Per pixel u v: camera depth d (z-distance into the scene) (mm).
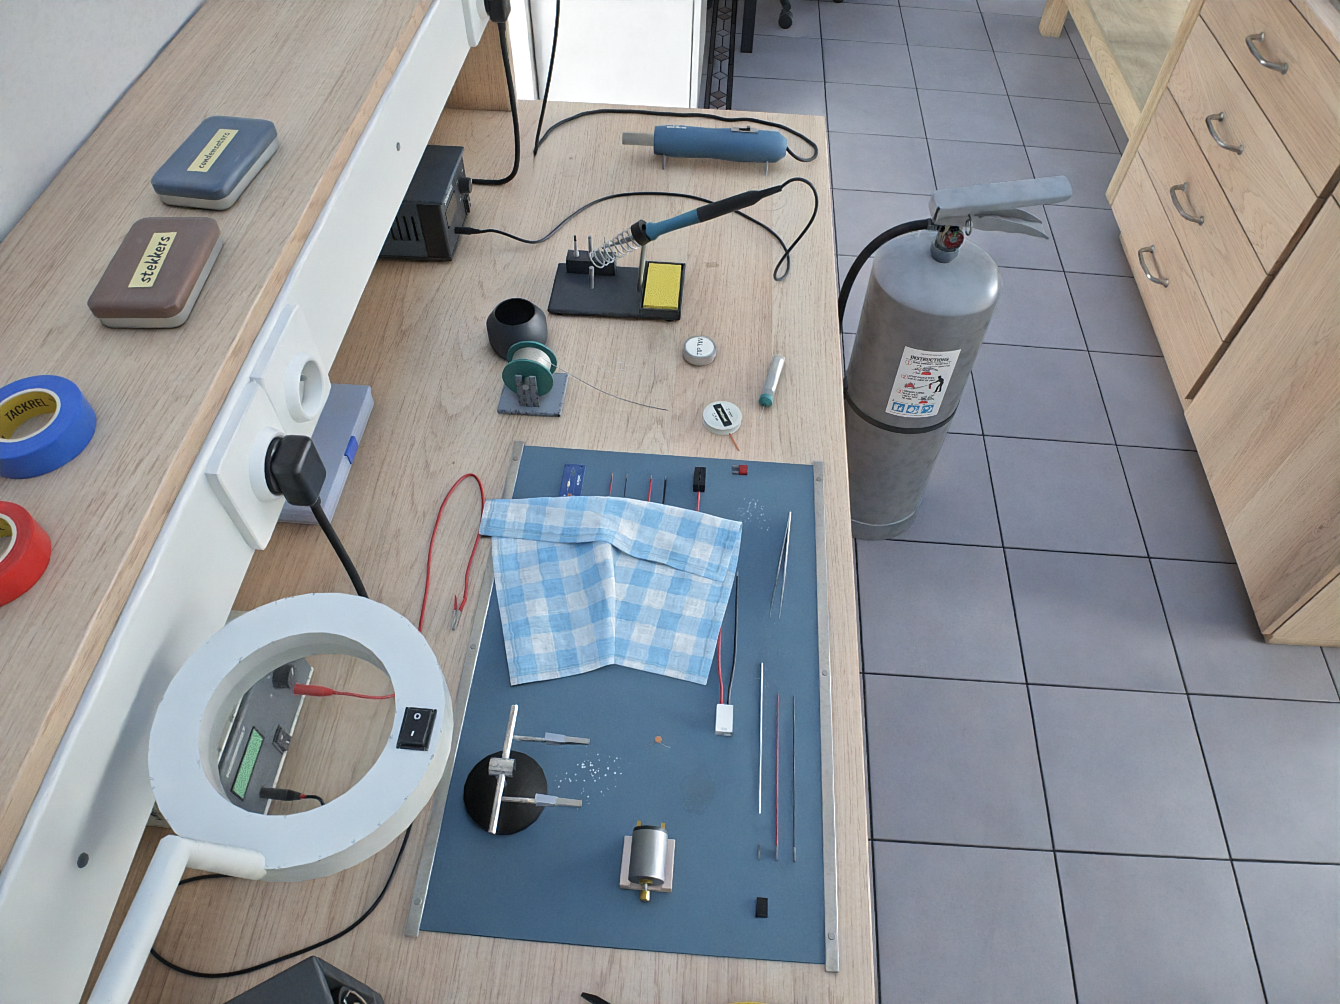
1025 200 1245
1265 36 1688
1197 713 1584
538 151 1279
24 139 644
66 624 443
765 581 852
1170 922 1370
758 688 786
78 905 434
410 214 1066
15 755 401
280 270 619
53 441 490
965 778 1508
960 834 1451
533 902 676
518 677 782
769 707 776
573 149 1283
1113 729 1564
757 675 794
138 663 477
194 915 665
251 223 640
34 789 406
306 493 587
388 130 788
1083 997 1306
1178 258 1998
